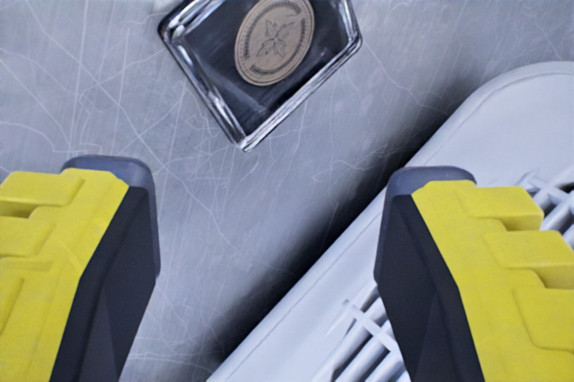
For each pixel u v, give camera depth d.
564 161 0.218
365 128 0.232
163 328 0.219
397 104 0.237
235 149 0.194
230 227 0.213
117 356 0.086
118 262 0.082
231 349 0.256
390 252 0.097
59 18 0.137
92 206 0.087
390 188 0.097
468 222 0.087
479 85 0.269
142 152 0.171
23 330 0.068
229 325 0.245
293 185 0.223
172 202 0.189
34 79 0.141
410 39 0.221
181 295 0.216
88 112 0.154
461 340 0.071
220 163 0.193
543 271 0.080
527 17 0.264
